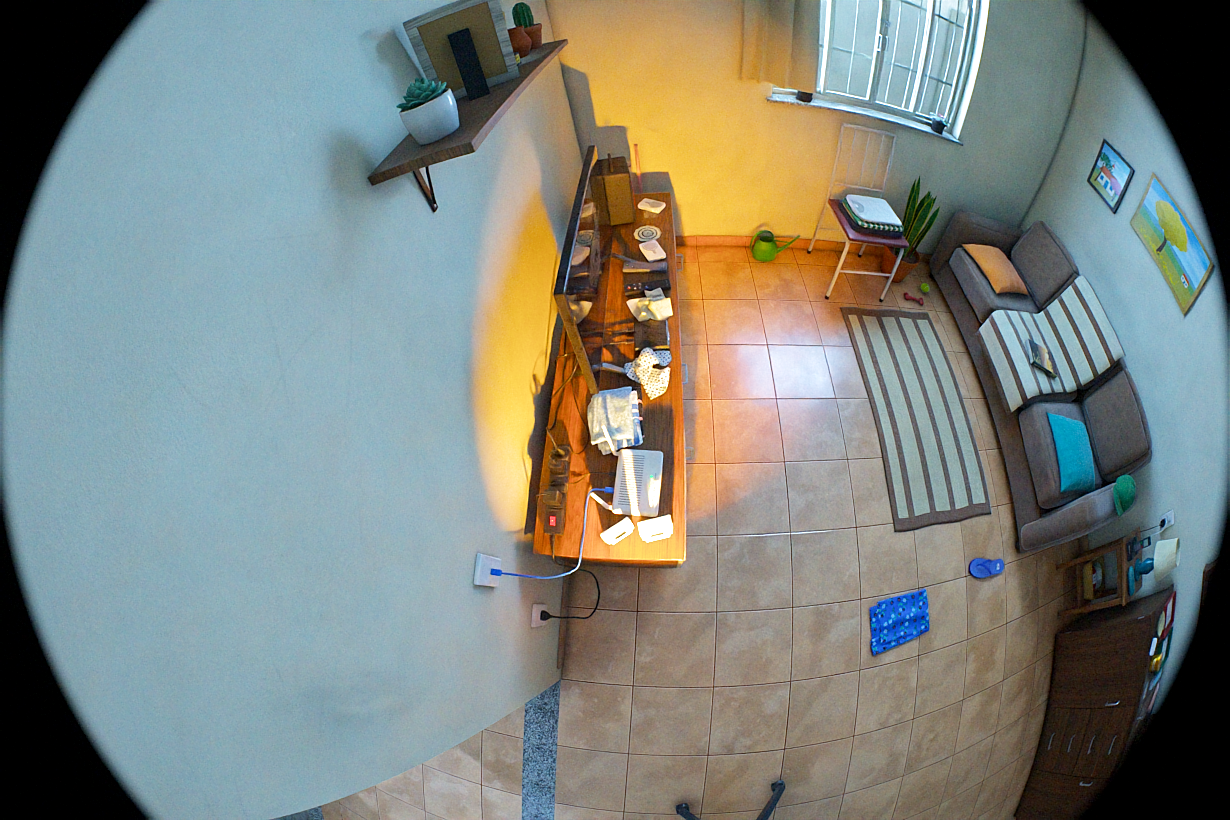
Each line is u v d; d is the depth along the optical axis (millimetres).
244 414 276
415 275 586
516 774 1121
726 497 1596
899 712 1000
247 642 225
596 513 1042
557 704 1277
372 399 496
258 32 133
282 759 191
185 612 159
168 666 111
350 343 446
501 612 885
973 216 1443
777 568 1424
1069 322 1000
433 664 567
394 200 500
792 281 2091
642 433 1116
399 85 430
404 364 572
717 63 1254
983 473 1386
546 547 1015
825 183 1756
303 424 364
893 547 1359
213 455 233
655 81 1381
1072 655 607
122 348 120
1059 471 911
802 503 1529
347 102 336
